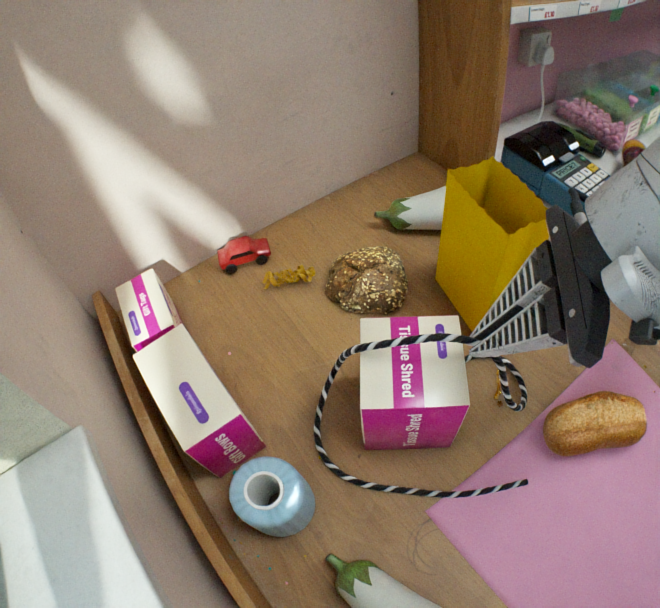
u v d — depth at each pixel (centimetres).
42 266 48.8
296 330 60.9
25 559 25.8
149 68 44.1
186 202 61.2
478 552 41.6
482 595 38.4
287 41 52.0
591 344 25.0
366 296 60.3
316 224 72.5
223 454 45.8
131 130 48.5
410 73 67.7
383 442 47.5
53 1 31.6
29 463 30.9
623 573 36.3
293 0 47.6
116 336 56.2
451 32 55.9
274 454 51.0
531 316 31.6
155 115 49.2
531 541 41.2
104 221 54.8
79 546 26.7
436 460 48.7
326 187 75.7
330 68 59.0
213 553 38.9
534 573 38.8
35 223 47.7
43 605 23.7
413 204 65.9
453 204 49.6
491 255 45.9
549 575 38.2
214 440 42.8
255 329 61.6
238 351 59.8
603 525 40.3
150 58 43.3
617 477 43.4
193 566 38.9
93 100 42.5
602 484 43.4
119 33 38.5
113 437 42.8
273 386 56.3
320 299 63.6
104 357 58.4
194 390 44.6
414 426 43.1
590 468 44.9
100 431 40.0
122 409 52.6
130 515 33.6
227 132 57.3
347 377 56.1
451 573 40.6
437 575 40.7
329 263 67.3
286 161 66.9
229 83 52.1
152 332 51.9
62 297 52.0
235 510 39.6
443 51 60.1
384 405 39.8
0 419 27.3
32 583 24.7
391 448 49.5
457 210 49.2
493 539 42.2
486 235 45.1
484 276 49.3
